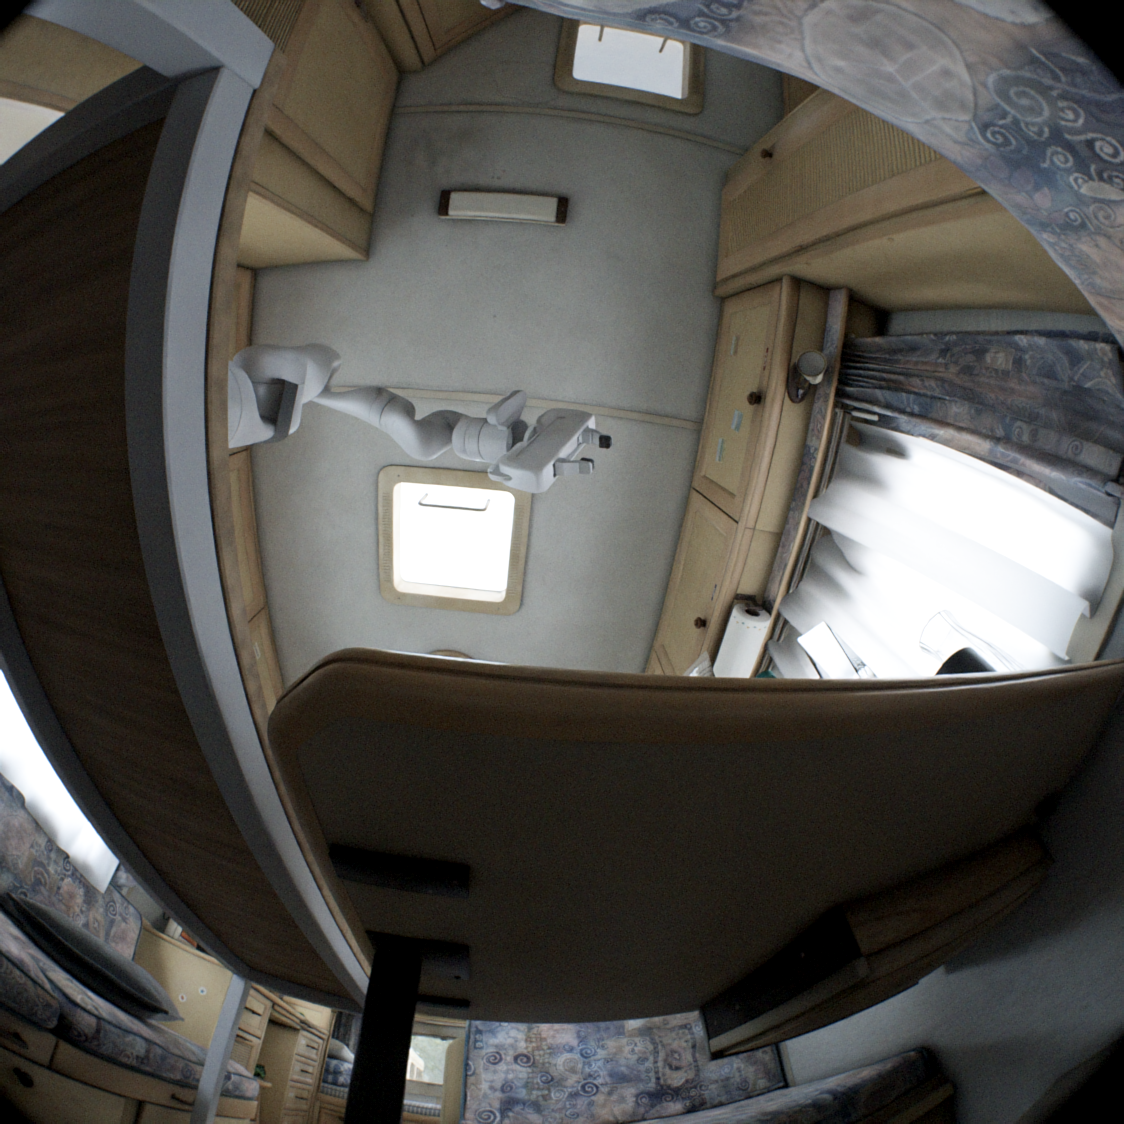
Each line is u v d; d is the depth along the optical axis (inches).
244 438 14.76
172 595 6.90
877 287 26.76
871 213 17.97
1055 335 12.11
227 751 8.53
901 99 4.09
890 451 32.45
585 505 58.12
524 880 9.76
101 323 5.75
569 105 37.03
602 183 41.78
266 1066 34.61
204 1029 23.83
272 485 56.42
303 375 17.43
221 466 7.45
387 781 8.19
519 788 8.20
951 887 11.40
